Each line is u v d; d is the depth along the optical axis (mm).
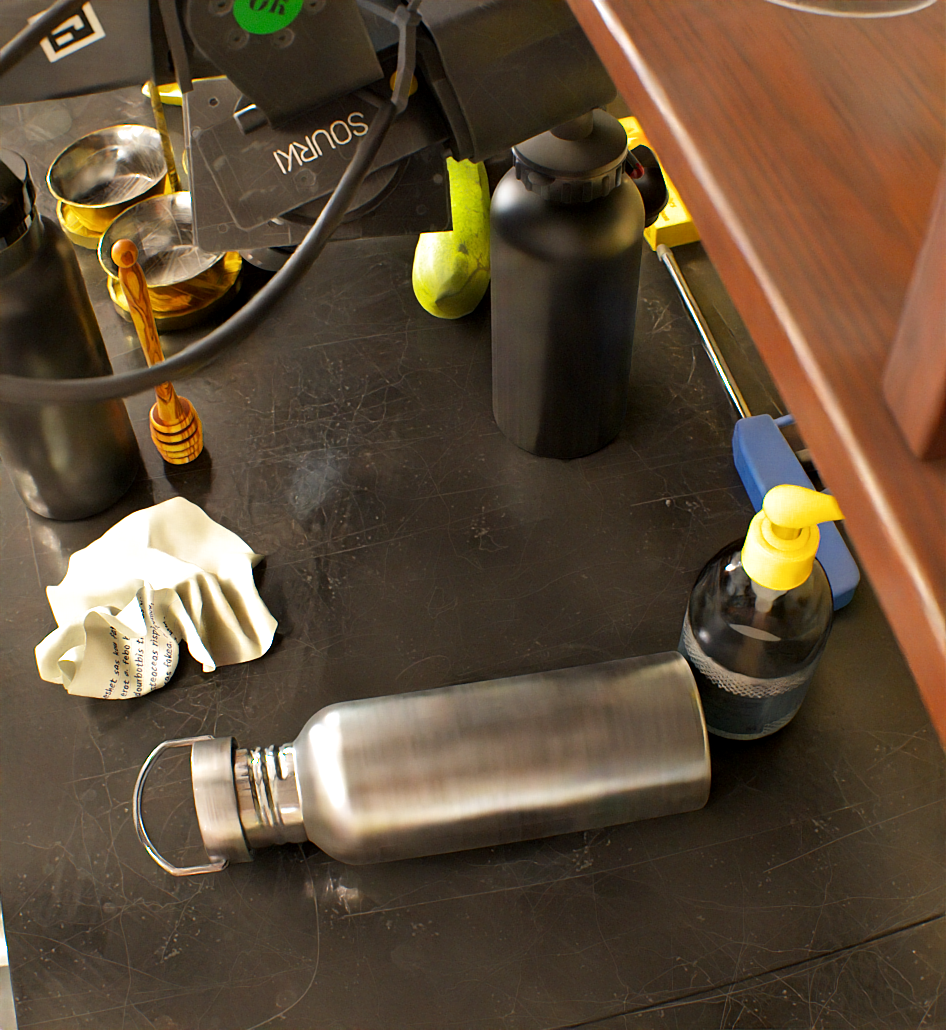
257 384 763
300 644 665
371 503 713
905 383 220
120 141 843
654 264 812
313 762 555
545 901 587
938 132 276
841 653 656
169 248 816
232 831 552
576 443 716
